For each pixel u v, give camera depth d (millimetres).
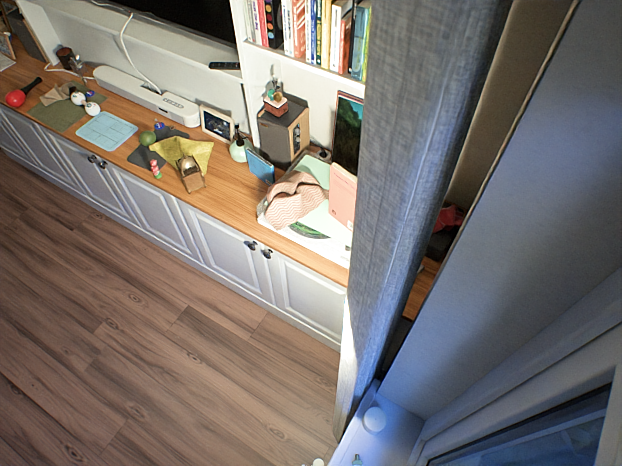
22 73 2056
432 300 708
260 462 1758
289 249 1468
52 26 1989
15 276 2259
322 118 1617
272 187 1476
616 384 367
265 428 1833
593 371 422
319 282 1537
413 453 1158
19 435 1813
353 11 1029
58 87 1987
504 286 577
